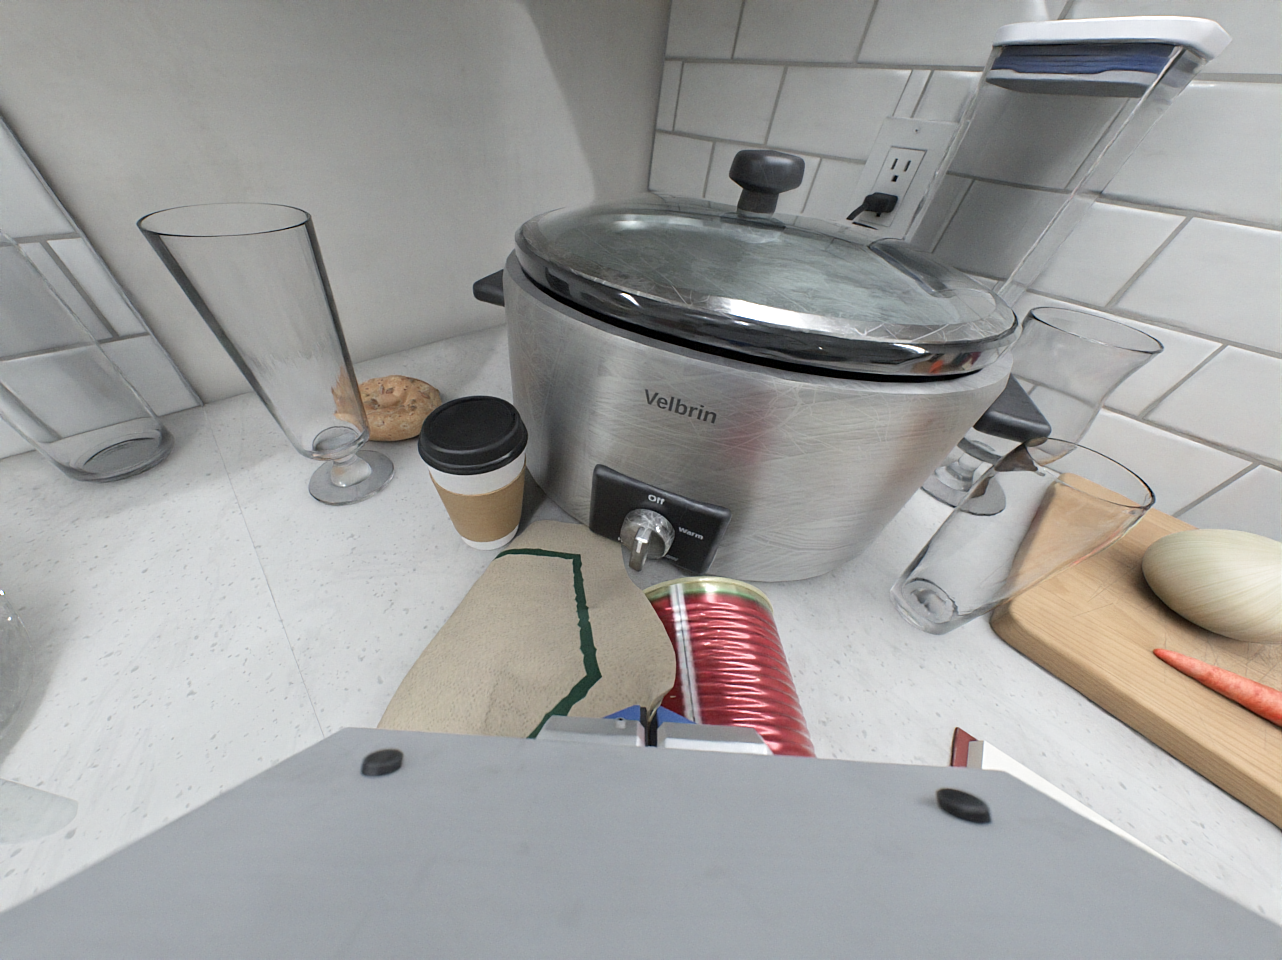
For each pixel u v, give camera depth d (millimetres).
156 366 361
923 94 392
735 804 59
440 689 202
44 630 238
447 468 230
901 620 288
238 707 217
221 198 341
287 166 358
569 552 301
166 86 294
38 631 237
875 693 249
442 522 319
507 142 472
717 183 567
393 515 320
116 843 177
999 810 59
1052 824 56
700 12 498
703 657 176
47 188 278
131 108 289
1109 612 281
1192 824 213
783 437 198
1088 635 267
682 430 213
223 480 332
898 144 413
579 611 223
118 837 178
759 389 186
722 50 497
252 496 322
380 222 427
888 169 426
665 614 196
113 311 327
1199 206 311
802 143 477
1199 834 210
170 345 366
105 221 306
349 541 299
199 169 325
